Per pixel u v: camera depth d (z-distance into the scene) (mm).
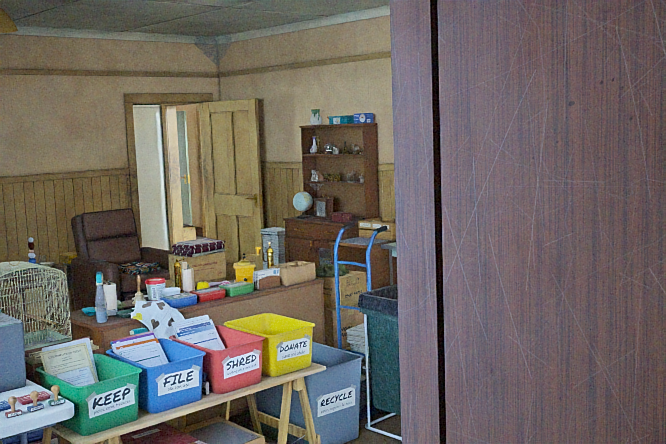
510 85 243
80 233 7502
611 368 229
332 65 7575
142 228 9820
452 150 262
